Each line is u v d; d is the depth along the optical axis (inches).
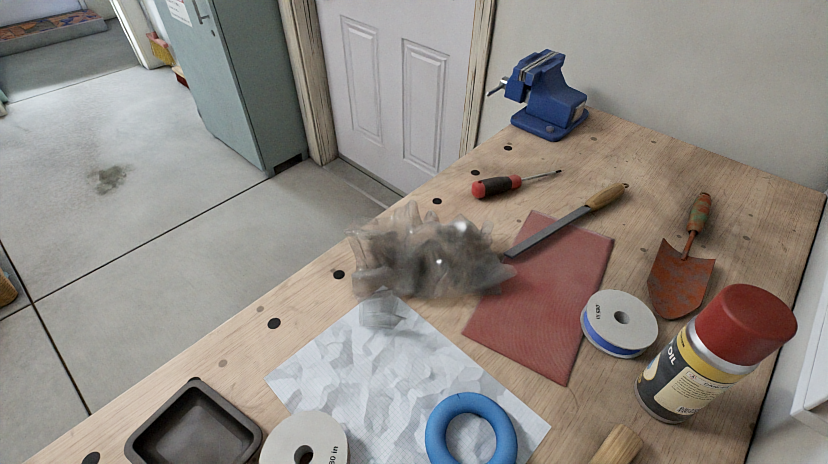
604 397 20.07
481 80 49.18
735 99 33.58
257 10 68.14
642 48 36.22
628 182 31.90
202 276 69.28
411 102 66.94
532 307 23.59
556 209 29.62
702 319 15.69
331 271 25.39
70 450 18.15
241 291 67.21
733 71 32.70
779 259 26.49
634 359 21.50
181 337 61.24
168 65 126.26
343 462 16.90
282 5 69.70
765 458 17.03
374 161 83.96
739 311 14.38
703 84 34.54
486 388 20.28
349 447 18.33
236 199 83.08
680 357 16.73
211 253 72.90
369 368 20.95
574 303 23.77
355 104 78.30
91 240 74.77
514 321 22.90
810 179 33.01
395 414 19.36
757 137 33.93
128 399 19.75
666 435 18.87
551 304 23.73
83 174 88.22
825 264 23.70
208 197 83.42
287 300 23.85
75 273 69.43
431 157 70.89
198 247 73.86
